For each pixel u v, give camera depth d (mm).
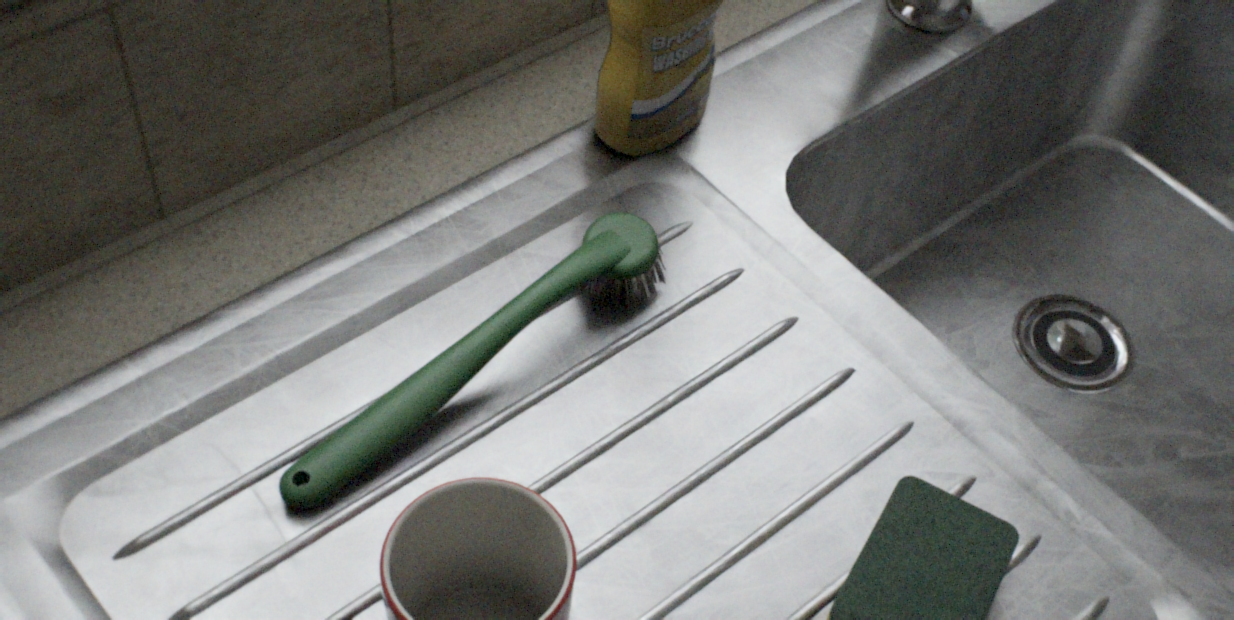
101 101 710
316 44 784
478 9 857
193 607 660
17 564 659
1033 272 1089
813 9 977
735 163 878
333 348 763
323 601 673
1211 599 724
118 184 752
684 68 834
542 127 881
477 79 894
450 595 672
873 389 790
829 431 769
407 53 839
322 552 689
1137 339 1060
